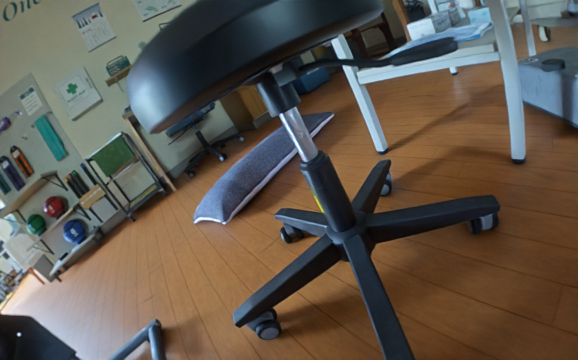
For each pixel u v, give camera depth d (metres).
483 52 0.410
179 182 2.114
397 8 1.633
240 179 1.016
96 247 1.811
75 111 1.653
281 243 0.701
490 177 0.510
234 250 0.780
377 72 0.652
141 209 2.041
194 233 1.037
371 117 0.781
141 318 0.671
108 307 0.823
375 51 3.731
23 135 1.441
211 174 1.754
